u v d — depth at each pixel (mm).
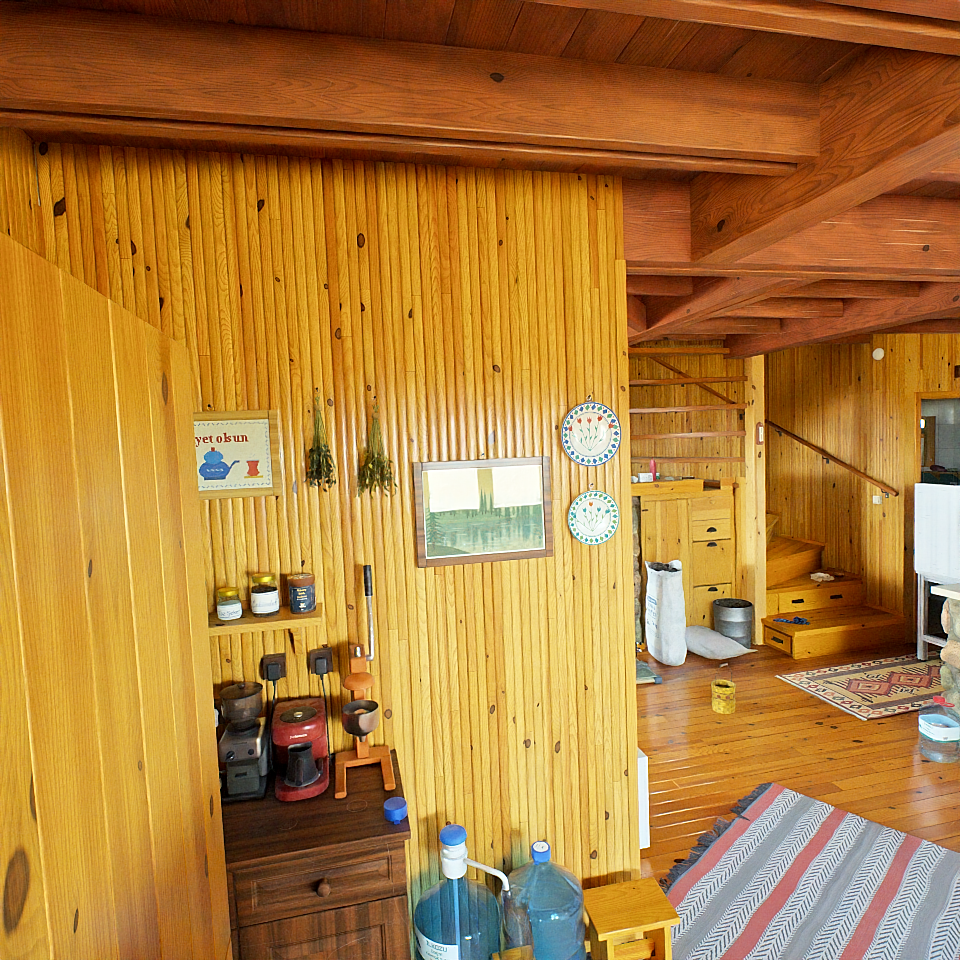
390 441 1934
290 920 1512
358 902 1548
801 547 5844
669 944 1942
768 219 1756
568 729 2130
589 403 2051
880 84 1379
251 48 1250
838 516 5684
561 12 1250
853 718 3826
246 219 1808
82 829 454
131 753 562
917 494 4610
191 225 1772
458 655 2023
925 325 4732
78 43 1181
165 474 720
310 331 1862
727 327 4348
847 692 4191
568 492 2078
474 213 1954
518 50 1367
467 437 1992
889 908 2309
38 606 409
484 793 2069
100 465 528
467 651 2030
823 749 3475
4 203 1503
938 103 1251
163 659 673
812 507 5995
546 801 2123
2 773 356
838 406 5614
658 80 1451
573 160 1528
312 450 1821
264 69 1257
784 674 4536
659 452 6378
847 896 2377
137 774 574
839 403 5602
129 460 600
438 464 1950
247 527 1851
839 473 5646
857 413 5418
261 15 1222
